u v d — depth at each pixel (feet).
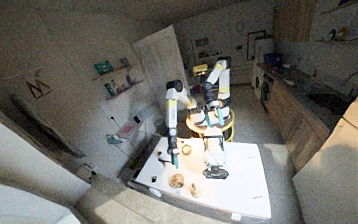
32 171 0.843
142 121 5.317
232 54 10.550
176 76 6.373
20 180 0.756
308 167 2.754
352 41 2.100
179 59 5.594
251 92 10.306
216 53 10.576
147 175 2.781
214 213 2.402
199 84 13.948
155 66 6.551
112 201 1.137
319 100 3.426
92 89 4.271
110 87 4.599
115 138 4.220
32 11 2.317
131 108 6.278
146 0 4.545
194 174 2.502
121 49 5.537
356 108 1.421
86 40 3.899
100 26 4.367
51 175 0.991
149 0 4.628
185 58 12.381
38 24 2.464
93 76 4.287
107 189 1.283
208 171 2.135
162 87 7.428
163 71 6.527
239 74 11.414
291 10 4.004
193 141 3.402
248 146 2.727
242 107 8.633
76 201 1.187
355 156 1.424
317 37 3.706
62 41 3.141
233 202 1.830
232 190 2.005
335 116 2.305
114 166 5.153
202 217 0.850
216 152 1.986
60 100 3.252
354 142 1.449
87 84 4.079
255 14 7.835
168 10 6.585
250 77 11.350
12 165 0.722
